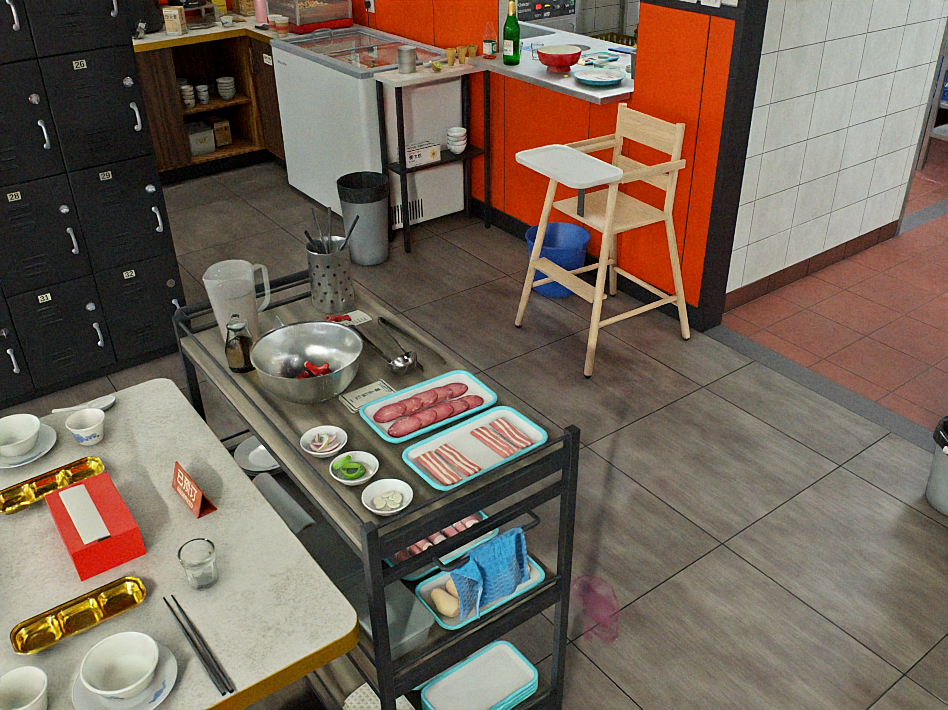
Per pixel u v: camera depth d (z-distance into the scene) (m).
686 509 2.682
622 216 3.242
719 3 2.995
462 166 4.550
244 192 5.069
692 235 3.473
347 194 3.989
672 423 3.067
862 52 3.549
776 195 3.606
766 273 3.817
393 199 4.373
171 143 5.052
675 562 2.490
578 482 2.800
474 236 4.477
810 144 3.600
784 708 2.066
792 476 2.809
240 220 4.706
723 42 3.046
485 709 1.850
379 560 1.357
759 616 2.313
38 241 2.964
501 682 1.910
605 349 3.504
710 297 3.536
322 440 1.576
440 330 3.651
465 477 1.485
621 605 2.355
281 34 4.723
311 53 4.334
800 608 2.333
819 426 3.039
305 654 1.309
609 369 3.375
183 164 5.170
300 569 1.461
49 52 2.733
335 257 1.932
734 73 3.049
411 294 3.933
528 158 3.187
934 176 5.194
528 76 3.695
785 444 2.954
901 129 4.009
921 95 3.991
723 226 3.381
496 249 4.337
